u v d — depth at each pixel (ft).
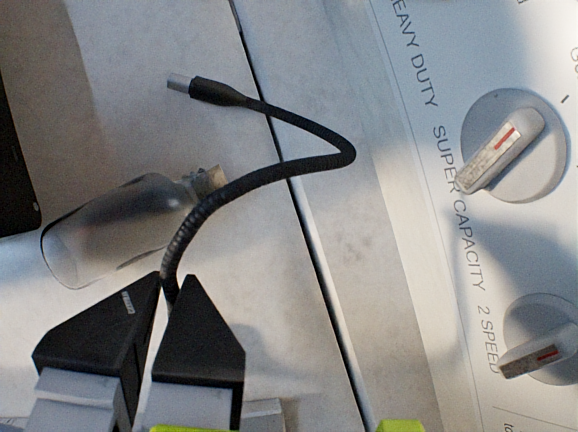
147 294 0.479
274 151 0.806
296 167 0.509
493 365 0.711
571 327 0.519
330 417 0.847
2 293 0.753
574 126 0.478
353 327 0.840
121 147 0.759
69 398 0.334
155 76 0.756
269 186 0.798
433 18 0.597
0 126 0.671
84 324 0.401
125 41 0.744
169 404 0.344
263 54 0.779
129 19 0.742
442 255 0.741
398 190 0.785
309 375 0.834
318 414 0.843
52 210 0.753
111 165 0.760
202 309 0.465
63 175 0.751
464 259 0.701
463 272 0.711
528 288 0.608
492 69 0.548
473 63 0.570
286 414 0.834
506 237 0.617
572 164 0.496
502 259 0.635
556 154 0.489
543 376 0.595
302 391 0.834
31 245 0.753
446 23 0.582
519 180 0.545
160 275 0.504
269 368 0.823
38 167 0.744
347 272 0.830
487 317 0.694
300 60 0.788
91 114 0.748
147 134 0.763
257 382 0.822
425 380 0.868
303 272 0.818
